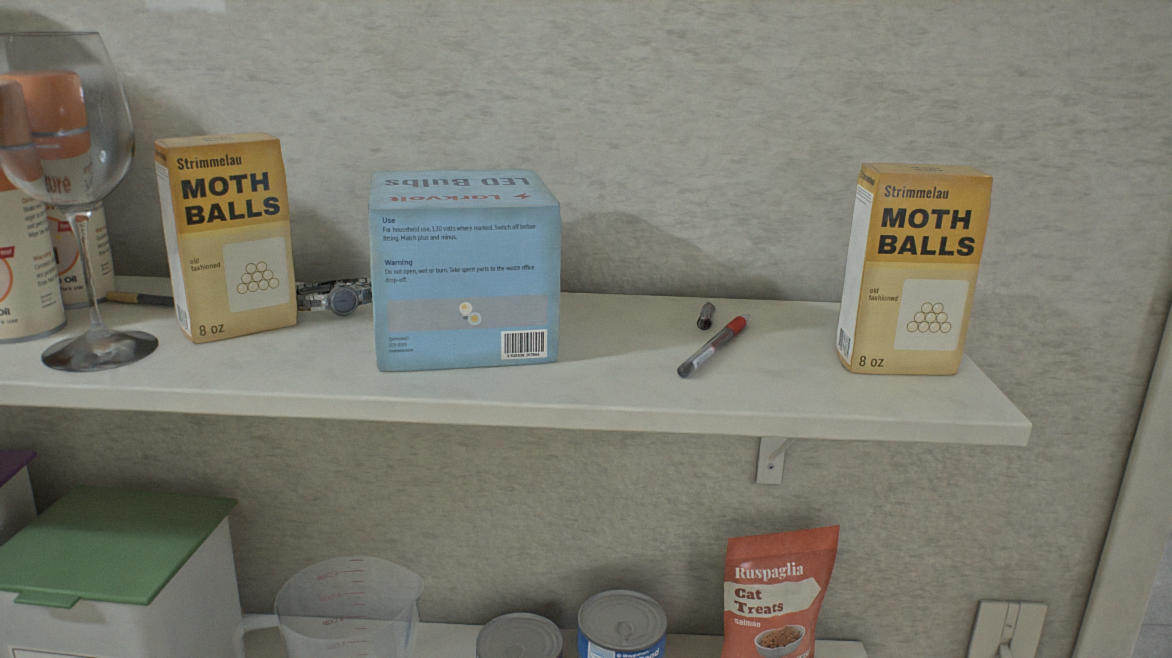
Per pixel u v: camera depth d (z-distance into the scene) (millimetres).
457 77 753
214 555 812
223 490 906
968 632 940
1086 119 749
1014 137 756
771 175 774
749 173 774
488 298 628
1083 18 720
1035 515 887
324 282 786
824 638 948
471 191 649
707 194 782
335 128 772
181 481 904
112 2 740
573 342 699
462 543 919
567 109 760
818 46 735
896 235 618
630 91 753
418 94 759
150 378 613
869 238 619
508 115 763
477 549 921
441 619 955
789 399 612
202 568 791
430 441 878
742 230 793
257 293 687
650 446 872
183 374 621
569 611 945
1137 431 845
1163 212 775
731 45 737
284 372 629
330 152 779
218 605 825
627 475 885
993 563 908
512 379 630
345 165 783
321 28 742
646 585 931
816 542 854
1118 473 867
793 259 801
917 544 903
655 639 826
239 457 891
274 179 669
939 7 721
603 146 770
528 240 619
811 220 787
